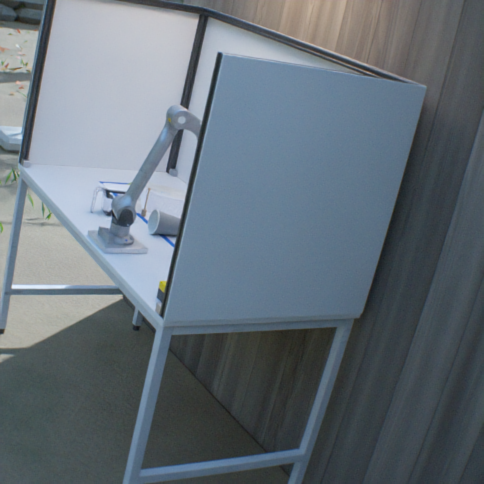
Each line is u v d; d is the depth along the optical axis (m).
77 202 3.148
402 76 2.670
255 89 2.210
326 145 2.383
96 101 3.535
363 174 2.485
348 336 2.720
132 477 2.508
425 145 2.572
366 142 2.448
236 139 2.237
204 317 2.394
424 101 2.582
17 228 3.520
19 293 3.629
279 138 2.299
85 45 3.426
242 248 2.371
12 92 8.309
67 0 3.323
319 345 2.965
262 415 3.232
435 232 2.522
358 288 2.640
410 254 2.608
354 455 2.770
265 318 2.510
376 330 2.721
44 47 3.324
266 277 2.448
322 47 3.021
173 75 3.658
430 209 2.544
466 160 2.426
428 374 2.511
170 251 2.868
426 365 2.520
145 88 3.619
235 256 2.369
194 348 3.683
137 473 2.511
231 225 2.326
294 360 3.081
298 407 3.045
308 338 3.019
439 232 2.507
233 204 2.305
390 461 2.622
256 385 3.276
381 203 2.559
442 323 2.476
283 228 2.414
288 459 2.803
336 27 2.957
